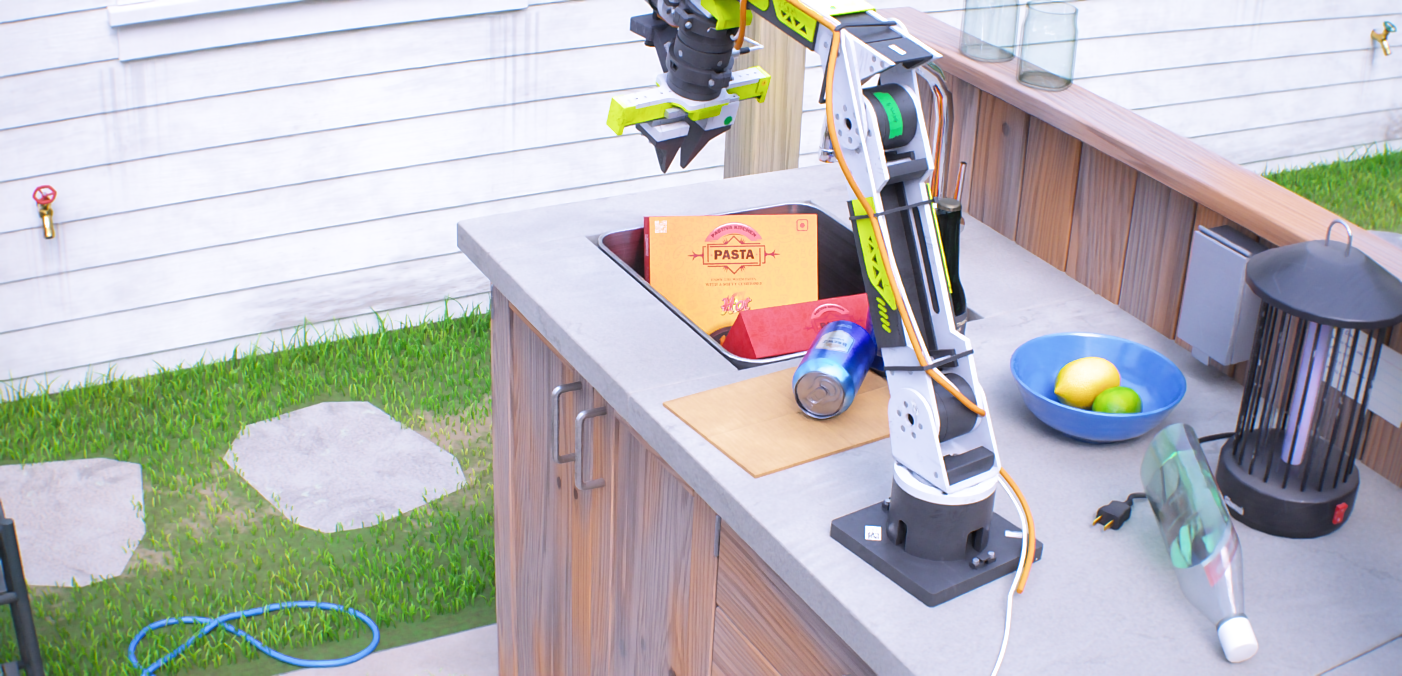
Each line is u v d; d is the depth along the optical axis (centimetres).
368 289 389.6
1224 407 182.2
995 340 195.1
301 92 362.3
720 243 216.0
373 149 375.8
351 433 353.0
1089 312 203.1
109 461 336.8
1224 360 182.2
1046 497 164.1
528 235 216.7
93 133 342.4
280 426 354.0
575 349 191.3
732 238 216.2
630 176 410.5
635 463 193.8
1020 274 212.3
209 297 371.3
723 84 167.0
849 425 174.9
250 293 375.8
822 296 230.6
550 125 394.8
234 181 362.5
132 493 326.4
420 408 361.8
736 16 162.4
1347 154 540.0
